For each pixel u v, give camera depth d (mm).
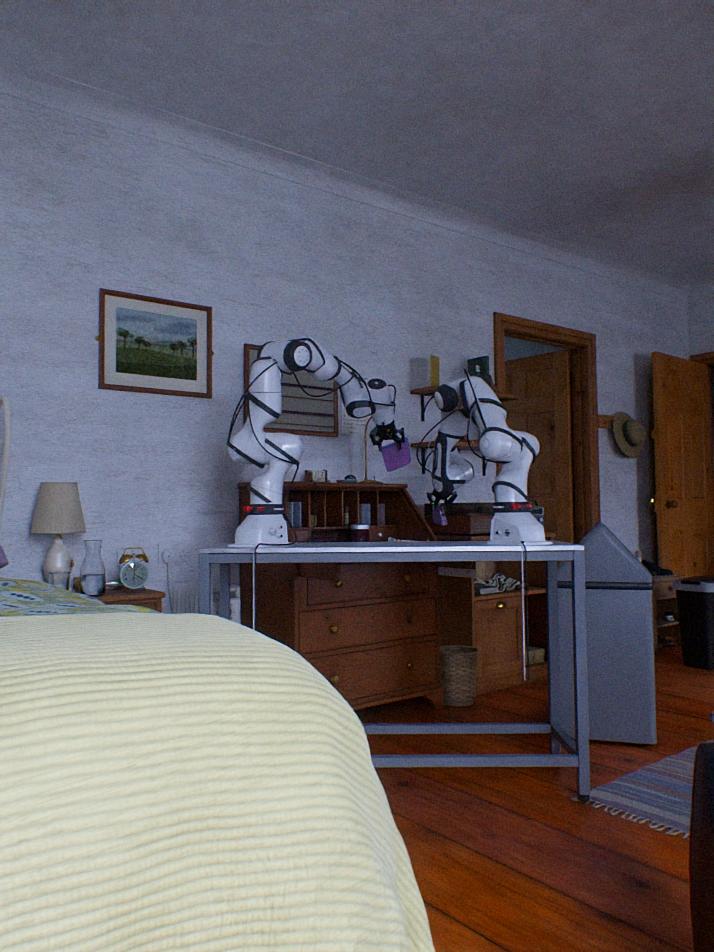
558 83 3021
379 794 1037
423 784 2519
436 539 3516
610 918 1688
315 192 3773
